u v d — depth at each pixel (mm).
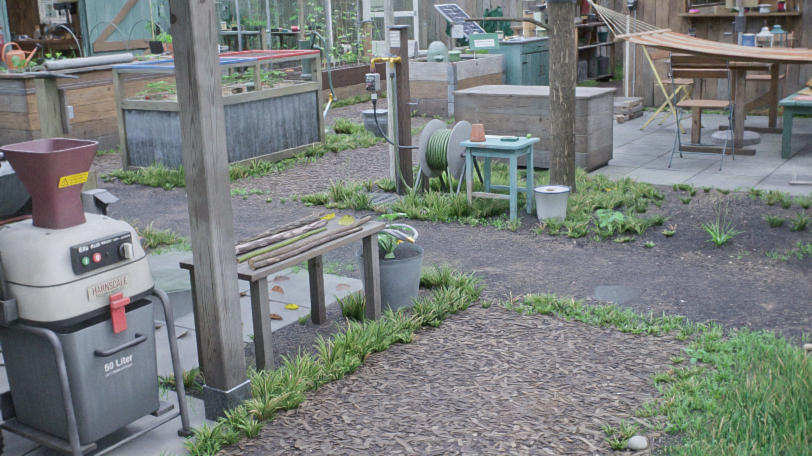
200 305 2924
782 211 5442
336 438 2864
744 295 4013
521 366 3357
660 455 2665
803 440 2633
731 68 7121
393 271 3914
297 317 3960
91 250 2574
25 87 7853
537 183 6486
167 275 4633
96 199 3062
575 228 5079
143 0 11518
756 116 9250
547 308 3899
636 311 3873
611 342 3544
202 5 2690
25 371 2701
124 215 6011
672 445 2706
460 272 4515
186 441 2843
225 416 2969
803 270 4324
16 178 4600
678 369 3272
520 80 10888
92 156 2643
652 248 4786
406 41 6057
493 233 5206
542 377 3258
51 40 13604
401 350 3556
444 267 4606
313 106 8023
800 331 3579
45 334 2505
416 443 2806
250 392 3035
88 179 3088
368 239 3615
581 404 3030
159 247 5190
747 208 5548
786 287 4096
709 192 6005
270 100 7563
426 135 5794
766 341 3423
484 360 3419
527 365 3358
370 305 3685
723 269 4394
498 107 6917
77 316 2559
